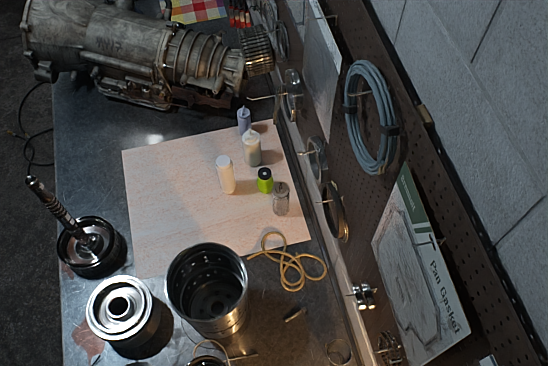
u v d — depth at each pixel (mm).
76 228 1866
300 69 1597
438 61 754
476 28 636
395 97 871
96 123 2420
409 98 824
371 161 989
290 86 1688
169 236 2118
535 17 525
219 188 2229
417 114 808
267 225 2136
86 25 2207
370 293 1267
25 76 3760
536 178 590
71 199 2216
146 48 2203
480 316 807
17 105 3624
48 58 2256
